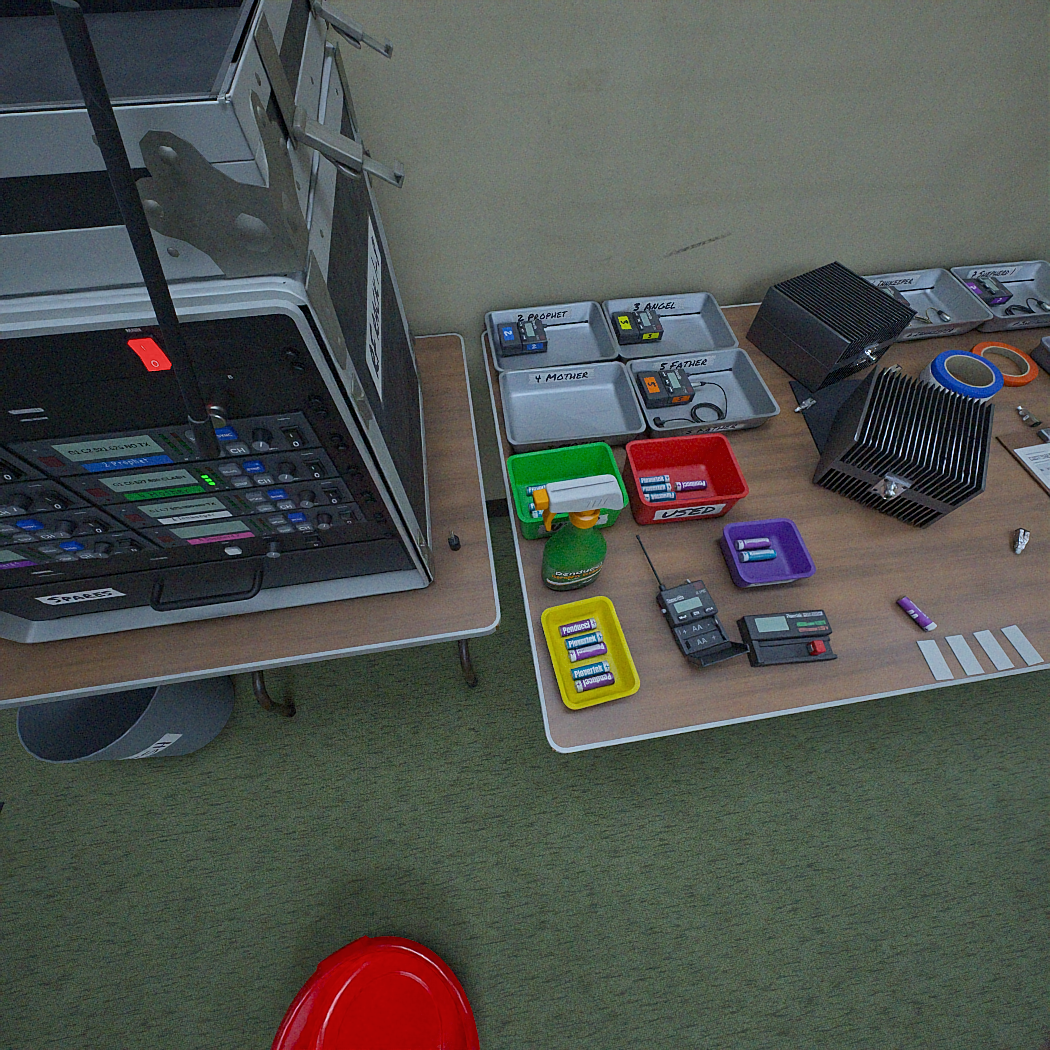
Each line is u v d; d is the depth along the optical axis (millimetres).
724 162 719
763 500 714
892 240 884
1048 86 697
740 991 980
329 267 321
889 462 637
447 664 1312
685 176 728
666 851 1100
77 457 361
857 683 580
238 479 410
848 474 679
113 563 508
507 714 1248
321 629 610
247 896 1054
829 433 771
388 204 697
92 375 305
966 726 1239
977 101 700
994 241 921
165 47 395
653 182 728
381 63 563
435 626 613
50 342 282
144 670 583
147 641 601
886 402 670
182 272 249
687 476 732
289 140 273
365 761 1190
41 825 1118
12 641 600
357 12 524
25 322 247
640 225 784
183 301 251
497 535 1518
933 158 763
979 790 1165
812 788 1166
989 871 1084
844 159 743
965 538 683
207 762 1187
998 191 831
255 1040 940
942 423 654
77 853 1091
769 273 905
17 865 1080
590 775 1177
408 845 1103
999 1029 954
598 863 1087
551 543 563
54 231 224
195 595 600
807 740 1220
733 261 870
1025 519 700
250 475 412
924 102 690
